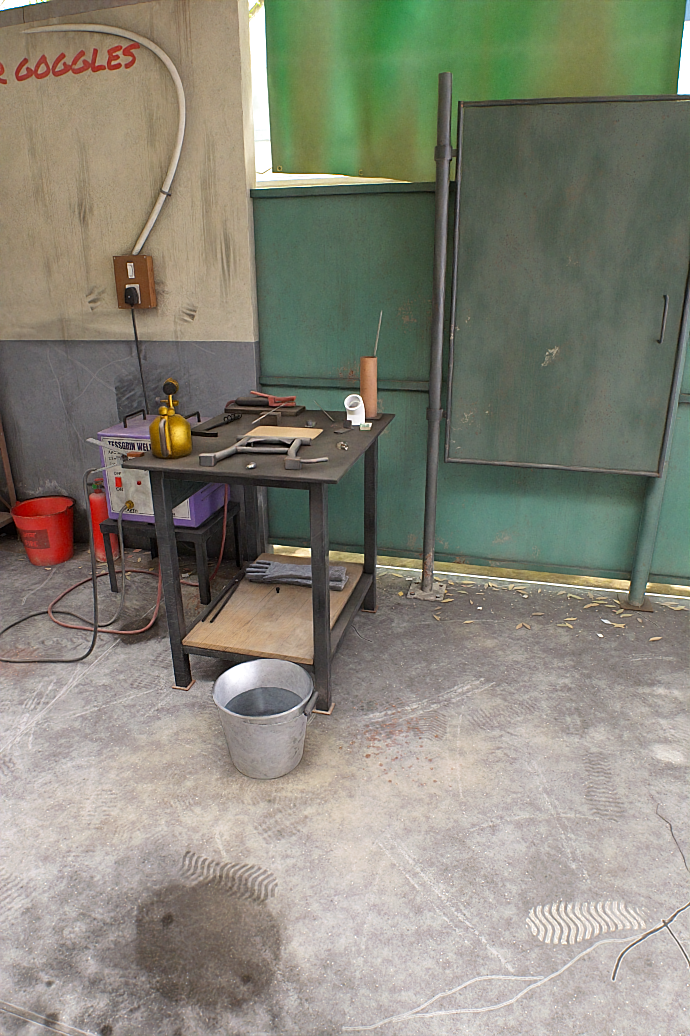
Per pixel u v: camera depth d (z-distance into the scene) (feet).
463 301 7.209
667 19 6.313
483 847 4.799
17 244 8.694
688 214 6.335
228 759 5.715
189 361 8.648
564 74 6.754
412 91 7.238
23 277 8.848
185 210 7.943
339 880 4.552
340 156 7.618
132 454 5.913
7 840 4.855
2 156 8.299
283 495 9.189
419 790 5.352
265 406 7.627
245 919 4.263
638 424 7.178
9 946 4.047
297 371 8.494
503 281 7.026
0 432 9.645
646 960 3.926
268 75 7.414
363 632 7.683
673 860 4.625
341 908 4.343
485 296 7.129
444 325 7.809
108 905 4.353
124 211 8.146
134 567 9.373
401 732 6.032
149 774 5.540
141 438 7.775
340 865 4.672
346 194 7.564
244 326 8.280
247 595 7.316
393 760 5.688
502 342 7.255
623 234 6.557
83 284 8.651
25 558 9.691
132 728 6.103
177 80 7.275
